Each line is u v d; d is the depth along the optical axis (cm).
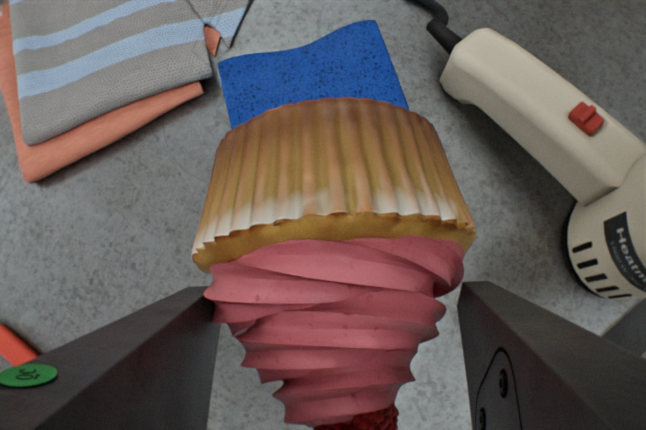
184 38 33.0
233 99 30.3
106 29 33.1
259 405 29.2
